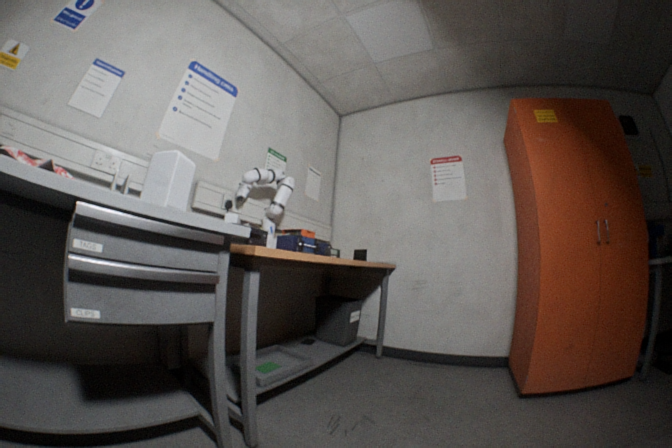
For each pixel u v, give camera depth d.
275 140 1.712
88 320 0.258
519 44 1.119
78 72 0.448
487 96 1.748
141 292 0.385
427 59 1.610
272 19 1.307
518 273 1.366
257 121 1.545
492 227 1.578
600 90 1.009
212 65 1.161
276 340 1.611
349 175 2.395
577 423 0.350
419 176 1.996
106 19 0.458
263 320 1.525
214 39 1.130
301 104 1.999
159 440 0.417
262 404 0.917
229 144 1.343
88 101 0.546
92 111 0.578
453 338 1.543
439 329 1.623
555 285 0.837
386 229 2.062
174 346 0.929
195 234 0.504
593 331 0.619
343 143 2.531
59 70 0.346
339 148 2.544
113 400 0.377
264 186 1.614
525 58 1.227
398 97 2.194
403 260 1.919
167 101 0.941
